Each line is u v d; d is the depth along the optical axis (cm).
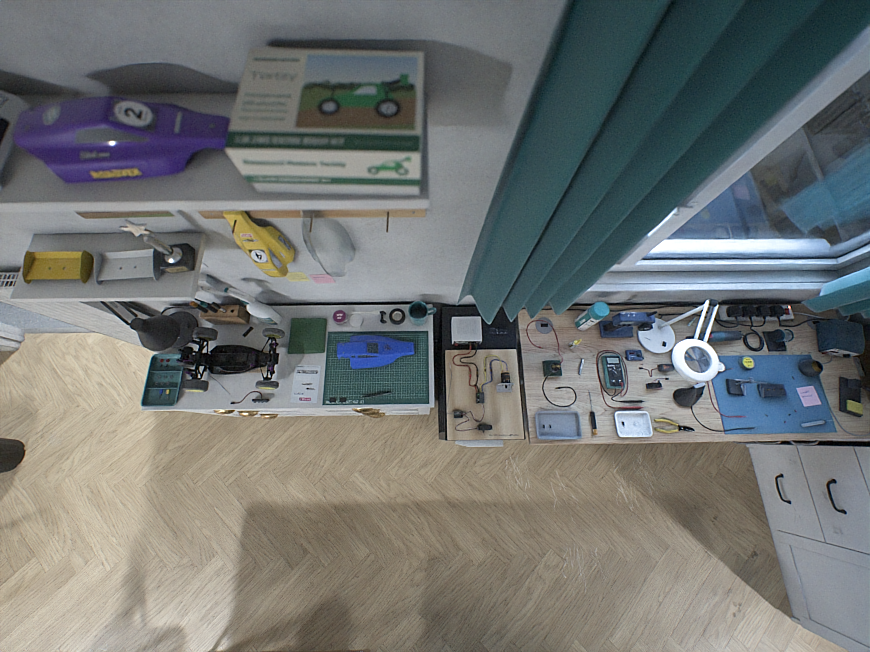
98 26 50.1
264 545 192.9
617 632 182.3
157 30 50.7
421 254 114.8
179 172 54.9
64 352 224.4
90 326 153.0
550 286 104.8
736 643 181.1
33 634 179.6
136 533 194.0
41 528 194.2
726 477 205.4
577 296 109.9
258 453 207.2
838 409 145.0
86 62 54.8
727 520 198.5
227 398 140.4
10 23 49.4
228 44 52.7
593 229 77.1
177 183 54.3
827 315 157.6
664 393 146.4
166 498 199.4
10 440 201.8
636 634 182.0
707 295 152.5
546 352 151.3
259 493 200.7
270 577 188.3
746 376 148.6
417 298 151.4
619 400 145.4
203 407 139.2
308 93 48.3
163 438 209.2
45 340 226.6
